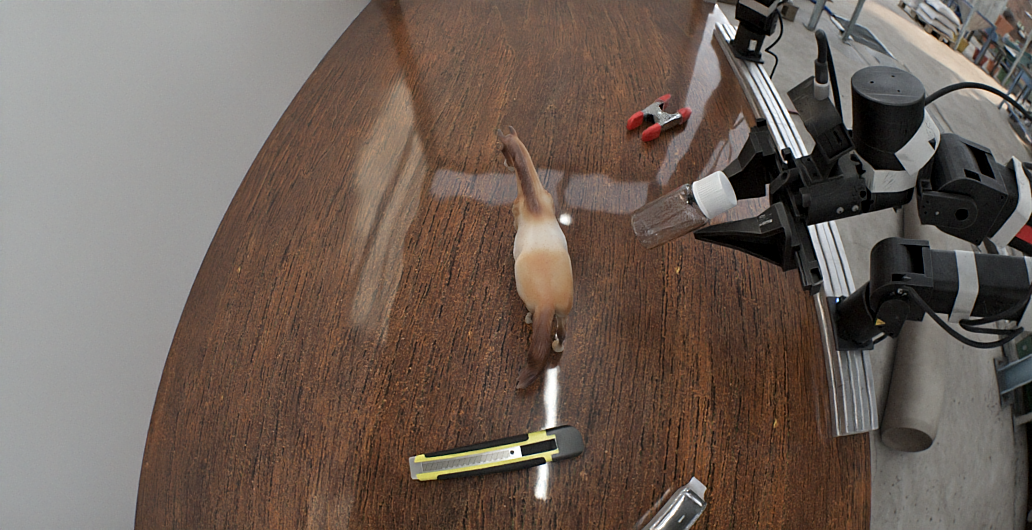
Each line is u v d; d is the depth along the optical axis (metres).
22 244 0.190
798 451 0.334
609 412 0.382
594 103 0.607
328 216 0.528
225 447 0.373
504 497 0.347
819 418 0.348
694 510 0.300
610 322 0.429
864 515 0.278
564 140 0.567
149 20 0.307
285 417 0.393
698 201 0.283
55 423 0.220
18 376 0.175
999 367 0.838
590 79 0.642
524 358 0.416
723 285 0.439
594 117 0.590
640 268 0.458
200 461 0.363
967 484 0.671
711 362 0.396
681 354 0.404
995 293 0.166
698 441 0.357
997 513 0.521
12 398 0.161
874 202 0.217
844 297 0.368
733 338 0.407
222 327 0.453
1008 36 2.556
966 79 2.247
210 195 0.515
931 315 0.218
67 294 0.260
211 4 0.410
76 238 0.272
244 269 0.496
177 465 0.358
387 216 0.519
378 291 0.465
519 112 0.604
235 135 0.551
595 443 0.368
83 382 0.276
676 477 0.342
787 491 0.315
